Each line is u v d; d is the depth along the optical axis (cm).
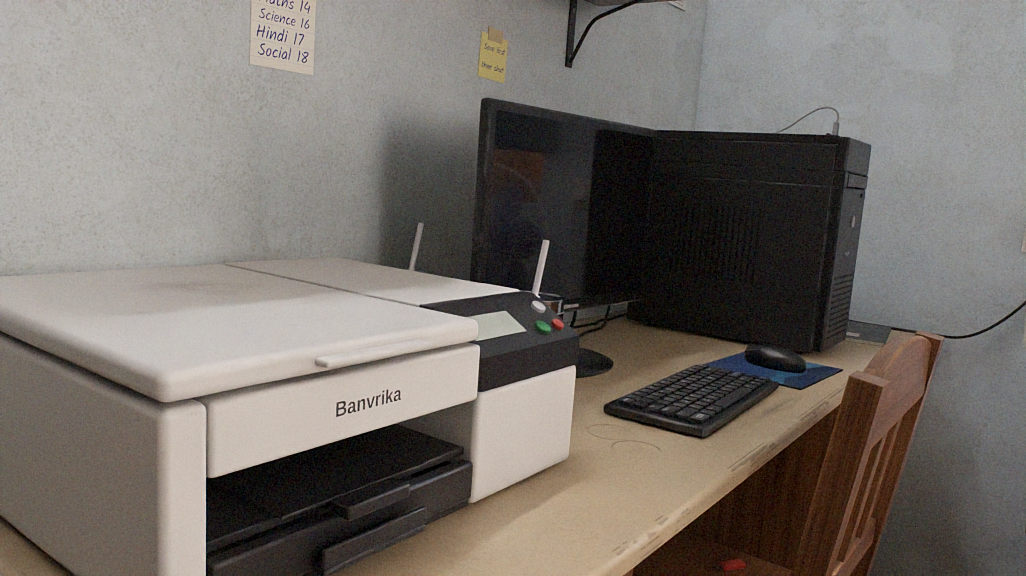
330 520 52.7
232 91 94.7
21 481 54.1
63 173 80.2
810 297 137.9
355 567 55.5
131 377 43.2
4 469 55.9
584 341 139.3
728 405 98.2
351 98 110.0
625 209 127.1
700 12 198.4
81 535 48.9
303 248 107.0
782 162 139.0
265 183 100.5
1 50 73.9
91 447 46.9
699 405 96.4
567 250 115.5
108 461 45.7
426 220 126.4
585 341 139.3
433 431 68.1
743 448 87.3
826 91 185.1
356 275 83.1
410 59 118.2
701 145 147.9
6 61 74.4
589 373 114.4
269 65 98.2
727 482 78.6
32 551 54.1
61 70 78.5
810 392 114.3
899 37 174.6
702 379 109.7
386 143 116.8
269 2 96.8
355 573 54.6
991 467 170.3
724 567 121.2
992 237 166.8
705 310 150.1
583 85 158.6
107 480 46.0
